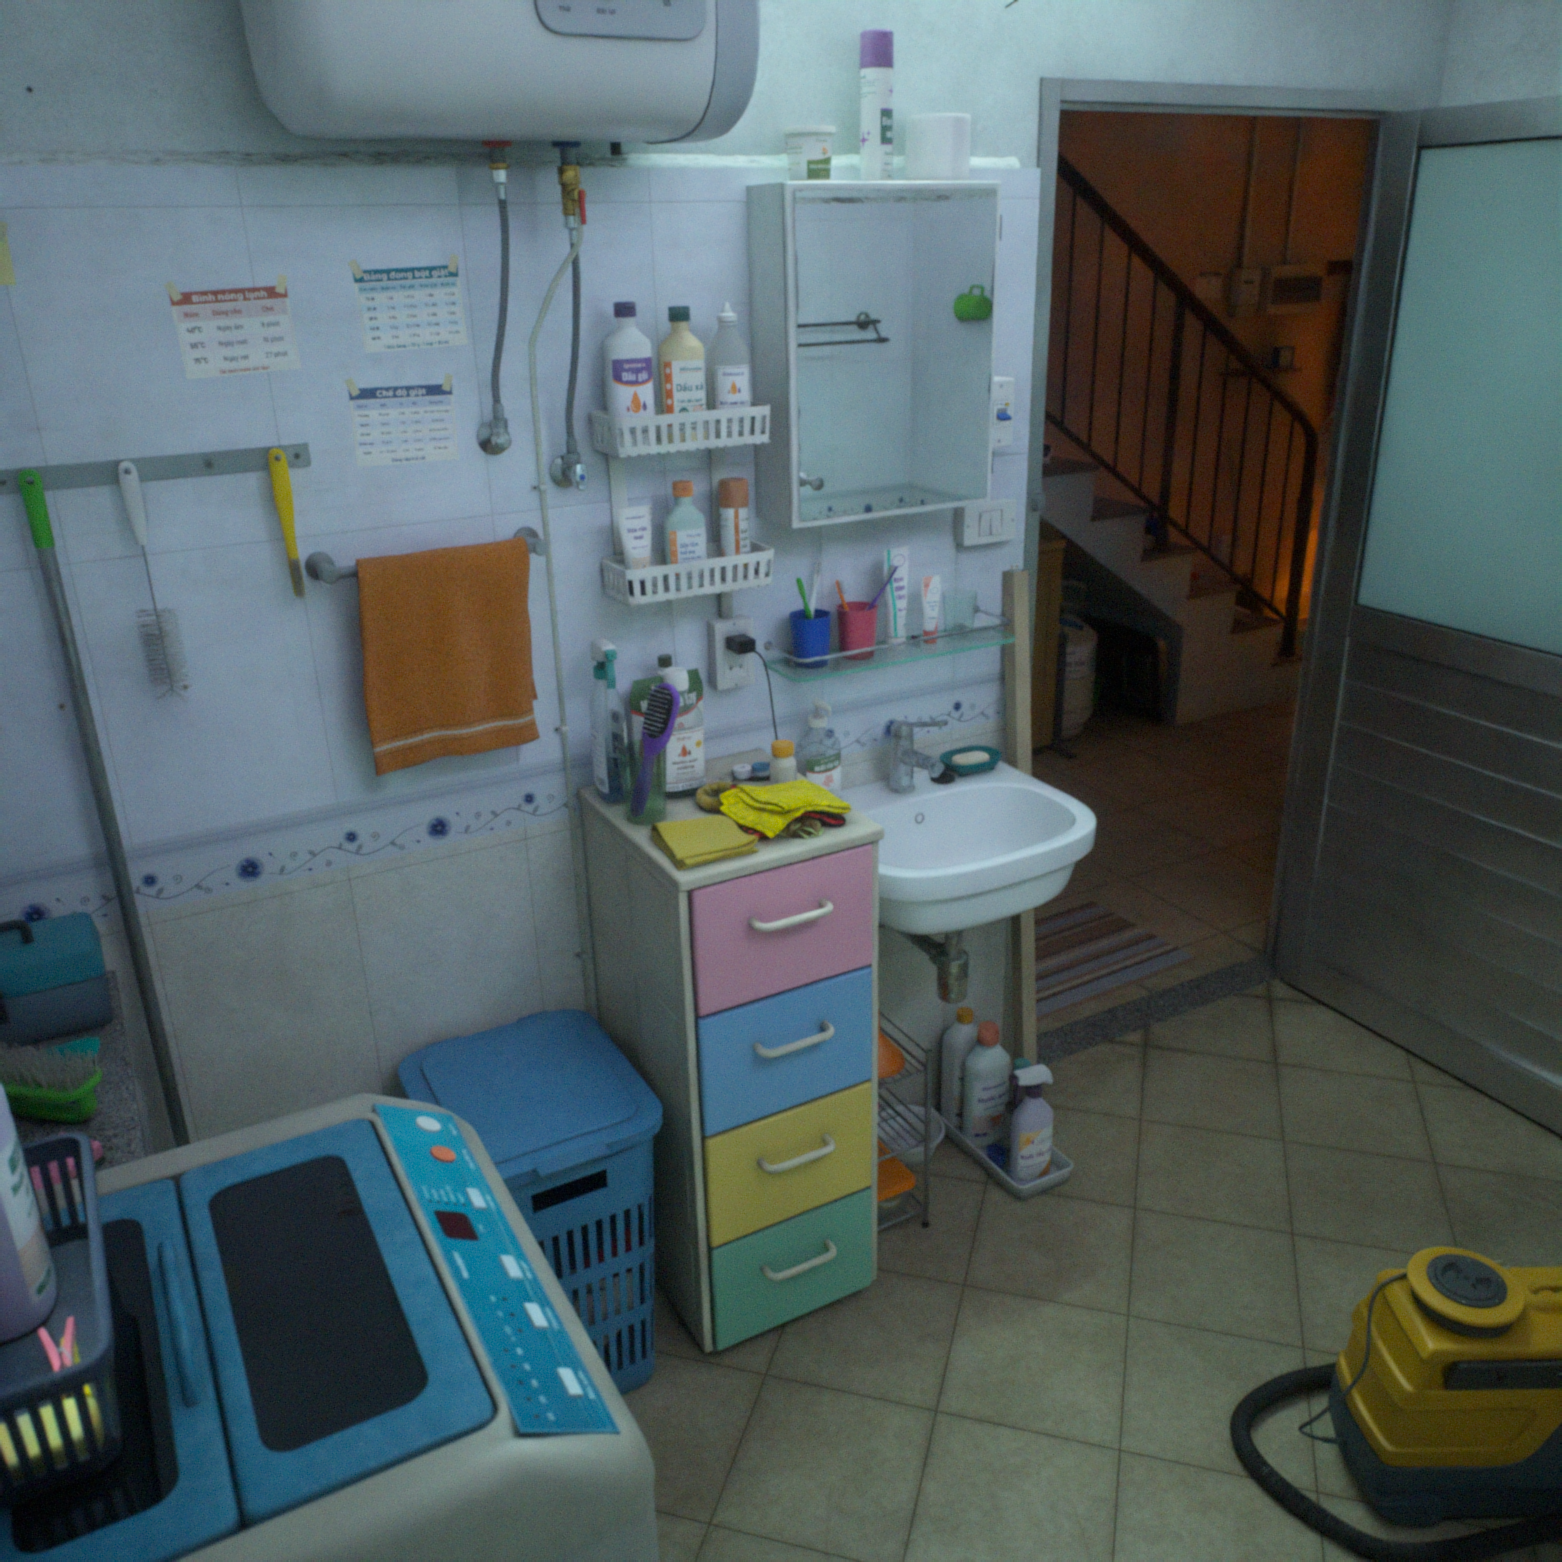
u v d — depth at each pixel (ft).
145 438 6.029
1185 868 13.587
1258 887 13.157
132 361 5.909
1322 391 20.880
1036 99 7.738
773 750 7.409
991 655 8.846
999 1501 6.839
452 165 6.291
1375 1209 8.807
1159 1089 10.094
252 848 6.856
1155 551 16.490
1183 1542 6.601
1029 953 9.375
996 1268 8.383
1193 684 17.423
